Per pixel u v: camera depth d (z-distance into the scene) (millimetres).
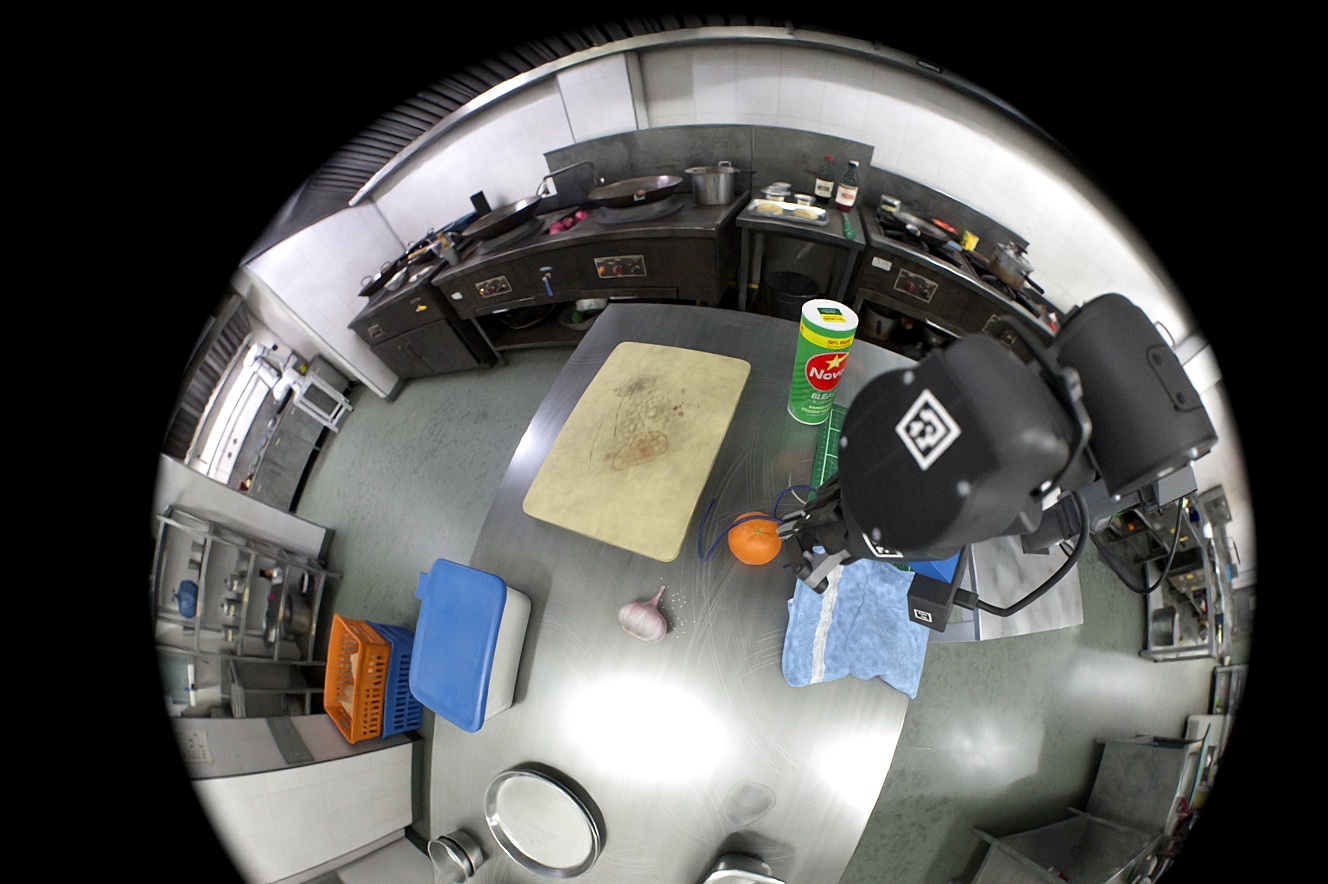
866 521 100
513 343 1511
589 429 441
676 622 389
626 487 415
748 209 656
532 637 393
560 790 322
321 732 660
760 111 427
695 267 902
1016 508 73
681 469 417
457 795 342
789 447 432
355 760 720
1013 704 1094
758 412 448
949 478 66
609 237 775
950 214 607
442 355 1461
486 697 297
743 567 399
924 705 1150
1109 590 1138
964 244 689
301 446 1578
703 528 412
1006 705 1098
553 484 424
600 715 368
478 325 1318
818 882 297
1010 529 94
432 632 310
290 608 1100
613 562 409
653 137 570
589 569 409
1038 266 551
